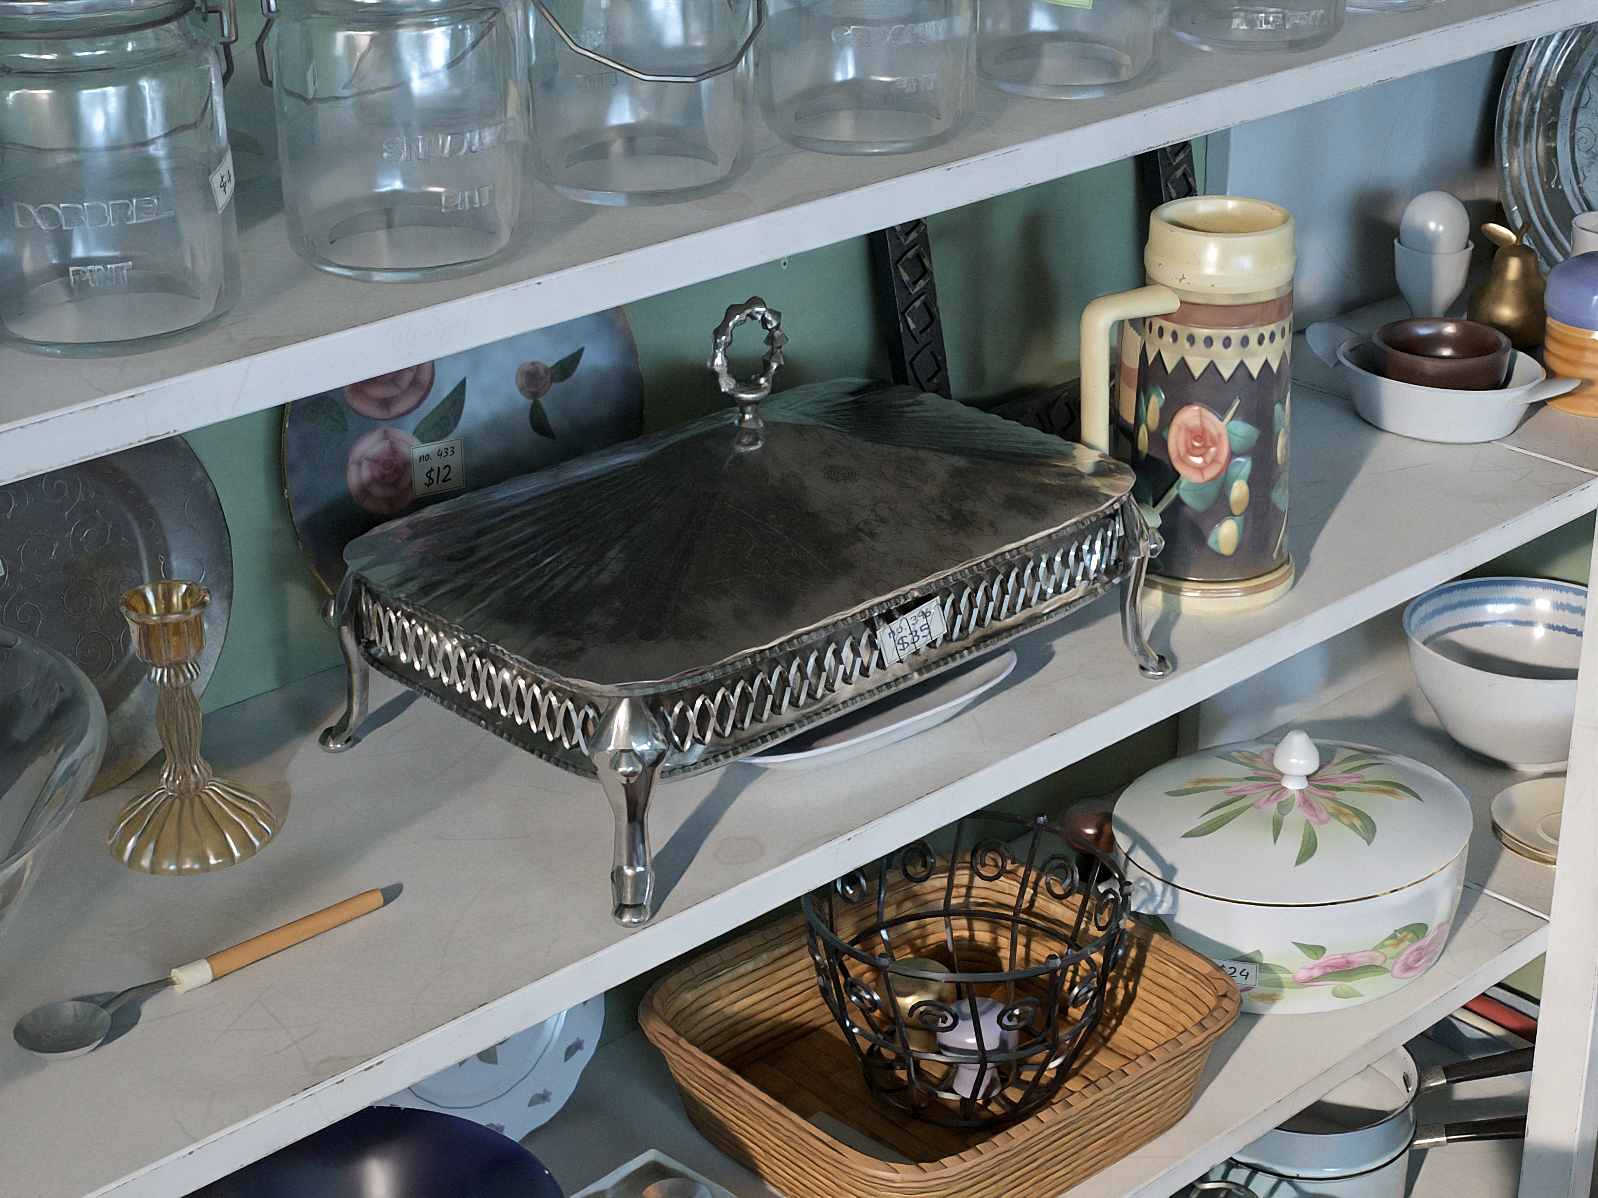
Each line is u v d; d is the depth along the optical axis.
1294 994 1.537
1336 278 1.766
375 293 0.946
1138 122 1.157
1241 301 1.306
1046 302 1.606
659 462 1.205
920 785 1.208
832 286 1.480
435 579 1.162
